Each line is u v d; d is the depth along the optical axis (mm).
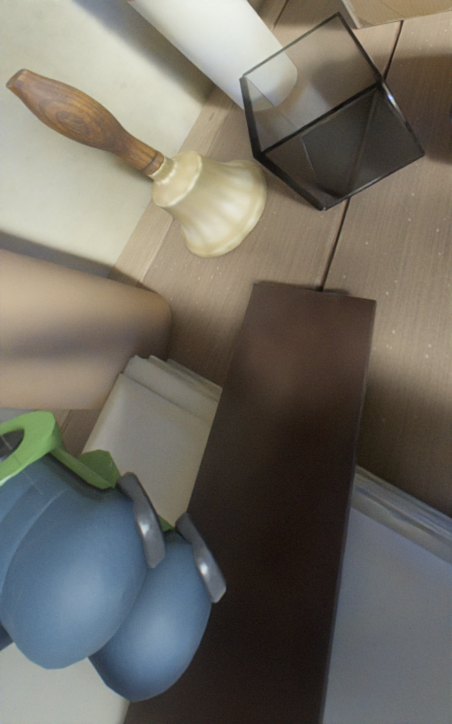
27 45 271
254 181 282
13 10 264
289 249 245
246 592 128
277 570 128
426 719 101
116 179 324
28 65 272
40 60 278
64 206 291
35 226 275
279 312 181
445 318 180
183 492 162
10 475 51
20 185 268
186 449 172
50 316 191
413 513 133
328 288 217
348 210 240
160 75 359
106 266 317
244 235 265
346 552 128
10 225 263
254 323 184
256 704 112
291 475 141
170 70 368
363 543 127
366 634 115
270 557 130
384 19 326
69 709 139
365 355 153
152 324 241
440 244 201
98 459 67
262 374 168
